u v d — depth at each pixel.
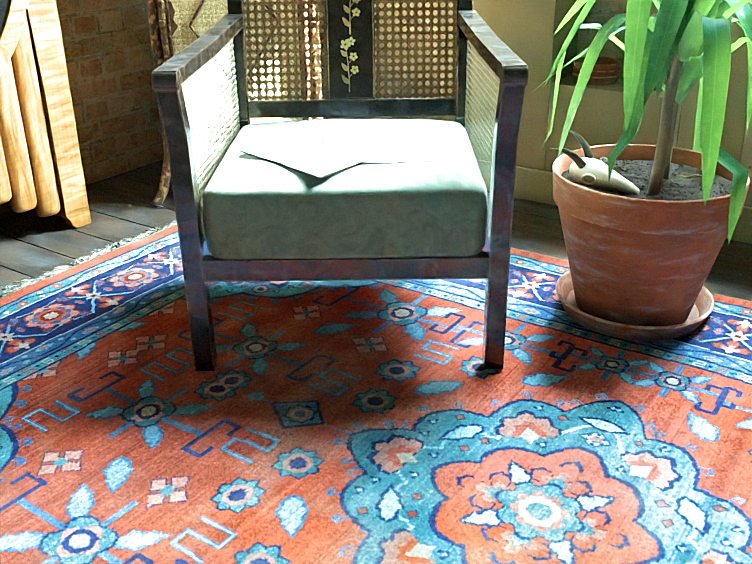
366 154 1.800
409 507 1.443
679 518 1.403
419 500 1.459
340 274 1.764
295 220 1.708
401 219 1.704
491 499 1.457
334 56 2.158
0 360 1.923
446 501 1.455
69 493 1.489
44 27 2.440
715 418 1.664
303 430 1.654
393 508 1.441
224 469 1.546
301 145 1.864
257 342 1.980
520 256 2.418
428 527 1.396
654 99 2.517
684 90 1.900
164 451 1.599
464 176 1.724
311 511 1.438
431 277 1.765
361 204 1.694
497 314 1.795
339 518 1.420
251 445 1.612
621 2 2.674
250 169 1.758
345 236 1.723
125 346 1.974
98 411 1.726
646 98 1.417
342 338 1.991
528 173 2.834
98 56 3.014
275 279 1.771
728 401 1.718
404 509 1.438
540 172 2.807
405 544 1.360
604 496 1.458
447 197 1.687
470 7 2.113
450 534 1.379
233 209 1.702
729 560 1.311
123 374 1.859
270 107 2.193
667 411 1.691
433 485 1.495
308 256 1.749
